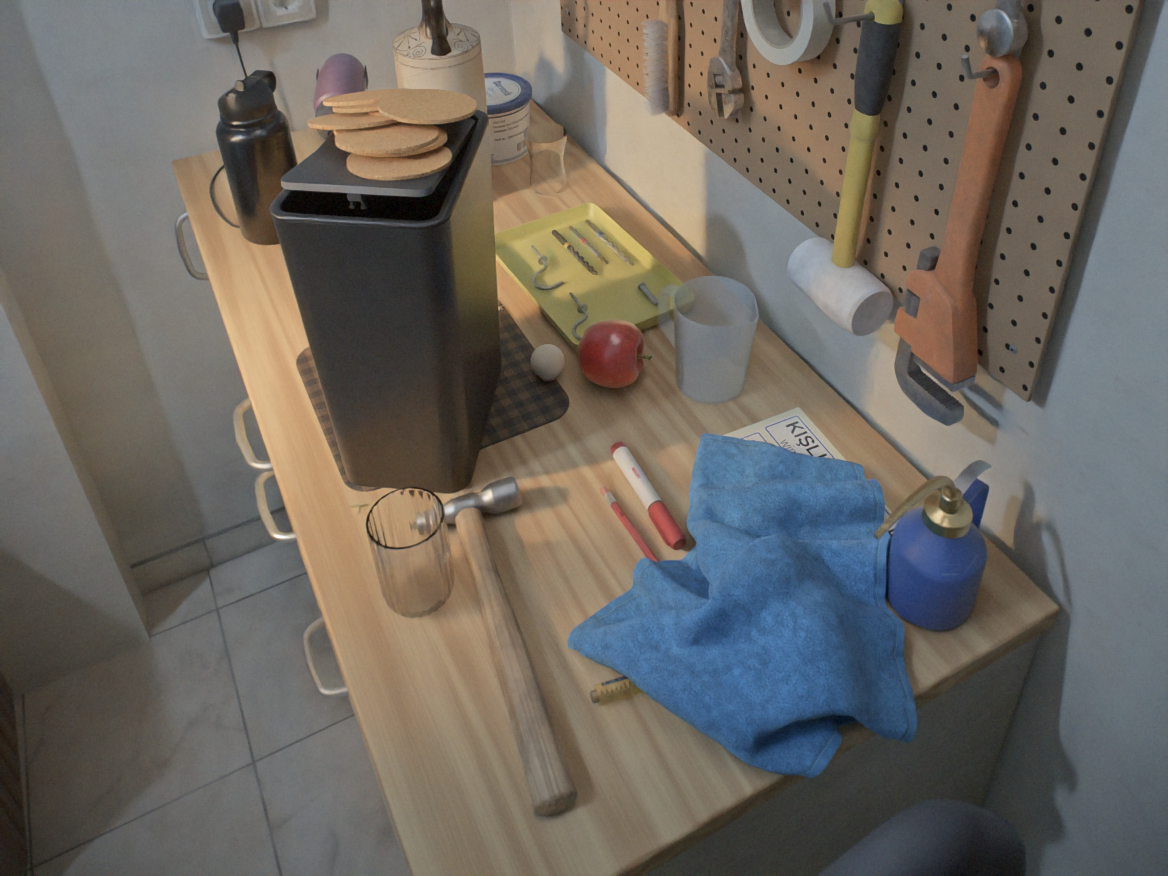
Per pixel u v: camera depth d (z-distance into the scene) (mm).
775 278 1196
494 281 1065
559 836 733
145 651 1833
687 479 1013
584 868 715
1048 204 766
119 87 1477
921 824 453
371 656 853
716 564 856
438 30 1251
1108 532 835
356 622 881
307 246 845
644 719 806
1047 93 738
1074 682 923
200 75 1525
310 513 981
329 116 945
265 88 1289
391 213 1068
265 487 1964
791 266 1003
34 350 1577
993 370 870
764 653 793
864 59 855
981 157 773
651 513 962
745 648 803
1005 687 947
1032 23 733
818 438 1055
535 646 860
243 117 1262
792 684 769
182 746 1687
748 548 846
